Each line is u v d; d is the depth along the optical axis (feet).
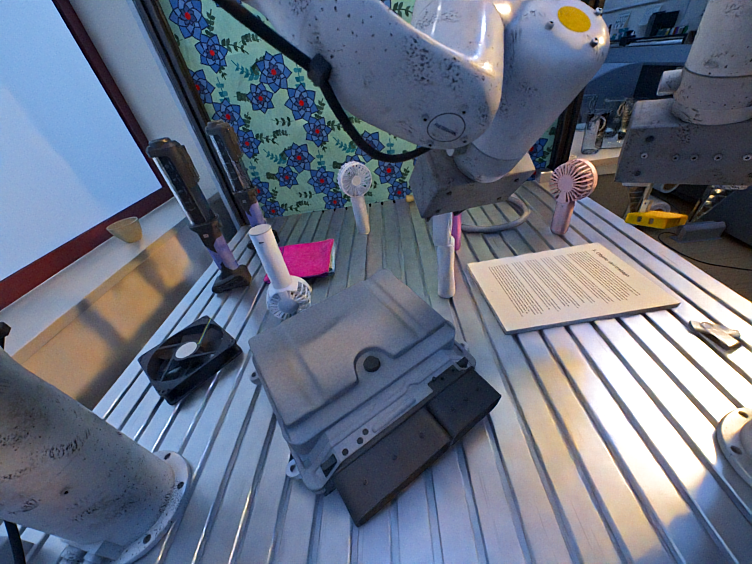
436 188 1.076
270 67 2.629
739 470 0.974
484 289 1.886
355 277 2.270
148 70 3.917
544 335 1.586
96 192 3.667
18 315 2.509
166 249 3.624
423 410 1.151
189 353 1.731
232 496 1.172
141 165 4.375
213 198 4.586
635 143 1.050
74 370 2.490
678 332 1.455
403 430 1.100
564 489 1.028
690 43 6.895
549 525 0.958
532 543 0.930
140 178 4.335
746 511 0.914
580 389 1.305
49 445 0.802
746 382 1.214
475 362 1.398
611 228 2.275
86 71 3.682
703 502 0.940
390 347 1.322
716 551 0.848
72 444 0.857
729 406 1.152
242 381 1.630
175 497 1.168
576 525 0.947
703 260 5.929
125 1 3.488
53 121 3.259
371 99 0.634
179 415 1.513
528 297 1.768
